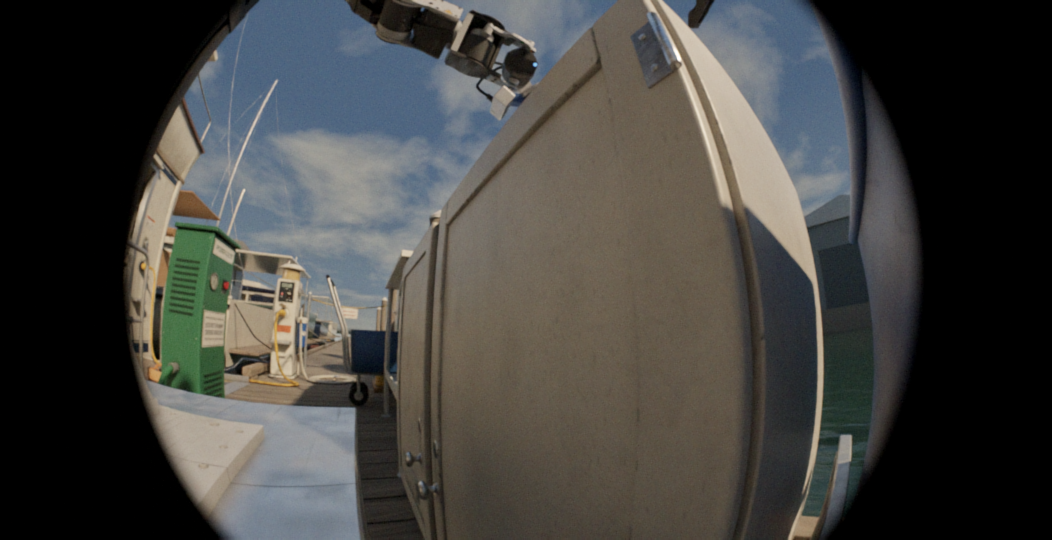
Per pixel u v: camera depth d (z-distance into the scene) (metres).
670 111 0.114
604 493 0.128
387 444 1.184
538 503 0.175
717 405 0.086
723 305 0.090
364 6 0.281
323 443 0.172
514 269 0.244
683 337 0.103
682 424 0.096
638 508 0.103
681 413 0.098
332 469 0.136
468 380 0.312
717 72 0.161
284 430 0.176
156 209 1.433
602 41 0.159
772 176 0.186
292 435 0.171
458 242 0.400
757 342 0.090
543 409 0.186
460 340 0.348
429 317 0.526
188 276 0.773
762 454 0.079
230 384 1.567
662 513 0.092
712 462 0.082
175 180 1.698
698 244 0.101
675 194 0.112
